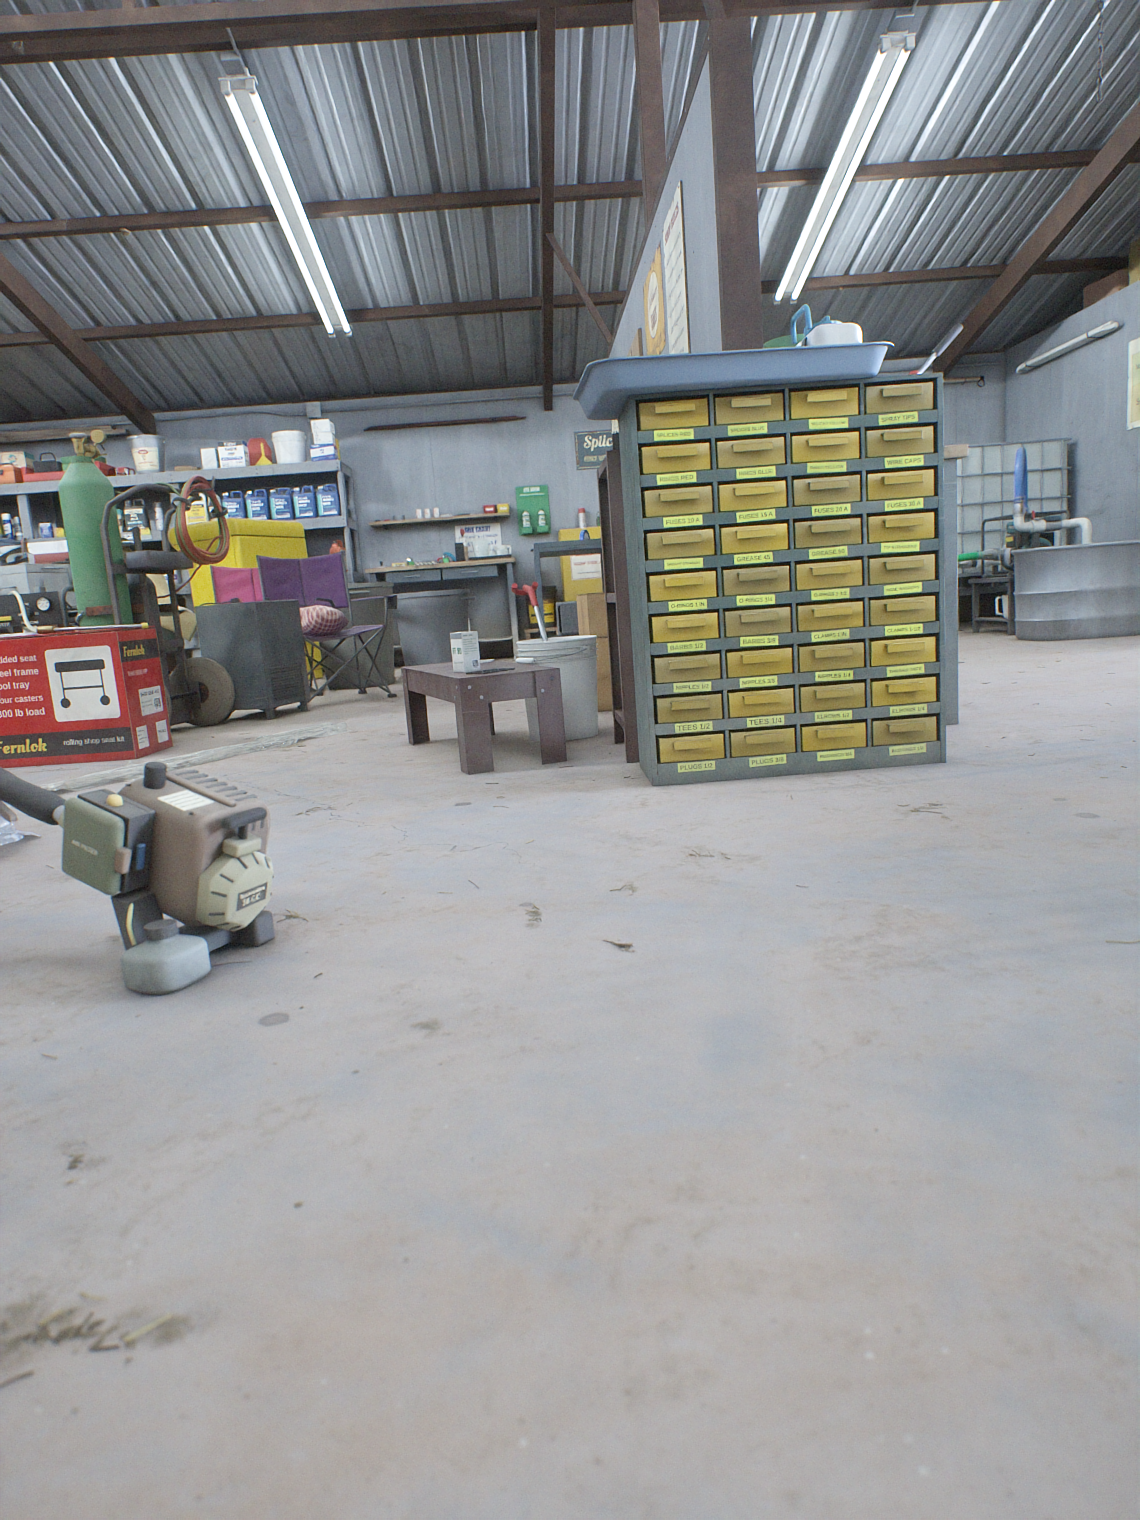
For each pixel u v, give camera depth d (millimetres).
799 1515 540
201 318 7373
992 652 5797
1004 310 8247
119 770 3469
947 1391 614
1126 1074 973
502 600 9099
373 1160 923
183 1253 808
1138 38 5381
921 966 1277
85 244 6398
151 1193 897
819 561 2803
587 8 4861
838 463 2466
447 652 6144
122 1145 985
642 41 4146
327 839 2266
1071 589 6190
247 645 5046
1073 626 6233
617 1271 746
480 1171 892
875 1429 591
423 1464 591
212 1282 769
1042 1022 1097
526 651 3533
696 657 2539
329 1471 591
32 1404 661
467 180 6089
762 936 1430
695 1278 732
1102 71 5644
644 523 2474
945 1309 683
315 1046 1178
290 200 5934
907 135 6009
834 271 7442
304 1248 802
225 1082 1103
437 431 8824
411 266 6972
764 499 2477
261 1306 738
